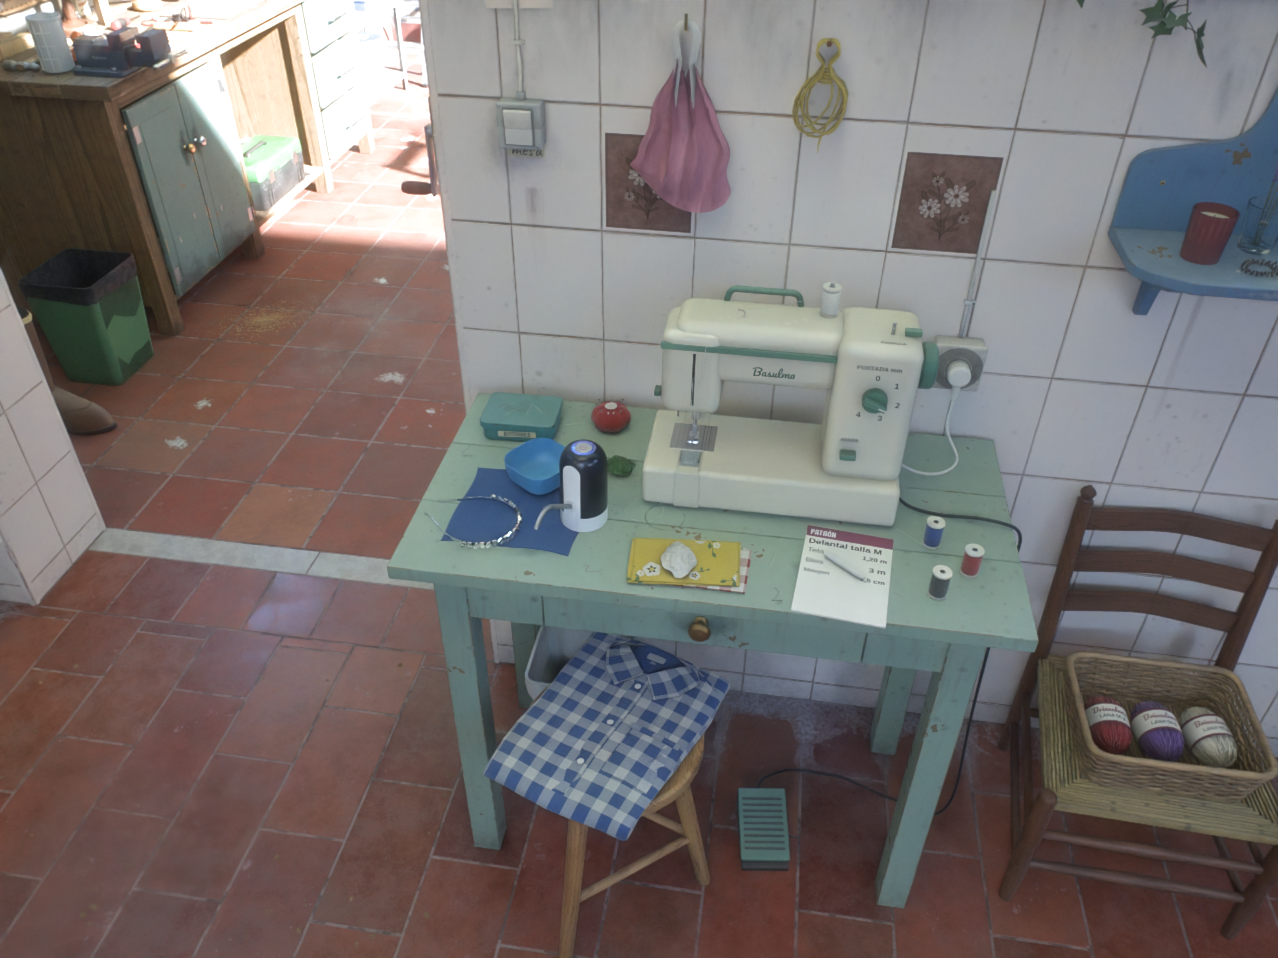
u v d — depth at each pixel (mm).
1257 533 1748
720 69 1462
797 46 1428
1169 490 1776
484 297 1747
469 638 1580
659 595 1413
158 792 2028
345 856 1920
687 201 1541
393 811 2000
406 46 5829
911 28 1392
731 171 1550
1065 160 1467
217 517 2723
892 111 1461
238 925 1807
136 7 3680
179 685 2251
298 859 1913
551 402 1736
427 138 1737
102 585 2505
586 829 1602
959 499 1597
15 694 2224
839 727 2182
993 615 1390
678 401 1495
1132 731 1797
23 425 2344
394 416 3126
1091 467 1771
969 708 2179
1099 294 1580
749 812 1949
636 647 1726
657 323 1728
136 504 2763
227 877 1882
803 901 1859
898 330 1419
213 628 2394
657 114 1477
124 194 3199
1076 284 1576
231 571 2552
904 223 1558
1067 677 1824
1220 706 1853
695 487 1536
